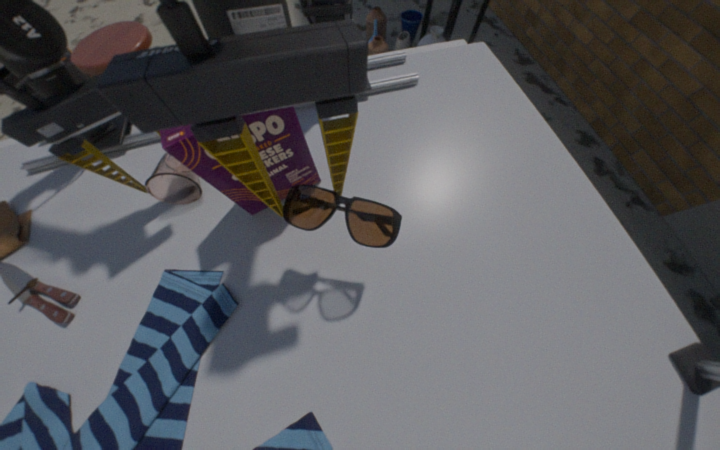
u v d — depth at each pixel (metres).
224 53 0.097
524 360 0.332
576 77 1.524
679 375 0.315
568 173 0.454
